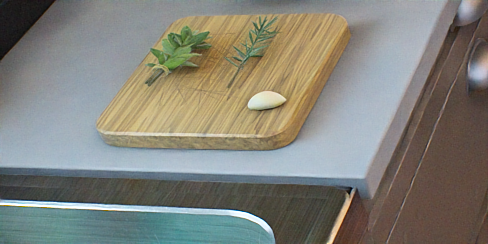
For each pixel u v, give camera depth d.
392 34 1.091
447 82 1.273
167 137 1.008
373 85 1.030
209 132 0.994
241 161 0.982
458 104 1.312
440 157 1.256
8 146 1.080
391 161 1.141
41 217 1.010
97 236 1.005
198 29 1.140
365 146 0.961
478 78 1.337
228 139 0.988
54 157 1.048
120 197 0.979
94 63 1.169
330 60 1.055
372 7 1.139
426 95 1.224
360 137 0.973
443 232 1.299
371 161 0.945
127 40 1.192
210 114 1.015
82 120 1.088
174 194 0.966
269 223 0.910
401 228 1.146
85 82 1.142
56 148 1.059
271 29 1.110
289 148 0.982
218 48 1.103
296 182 0.957
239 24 1.130
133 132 1.019
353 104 1.013
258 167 0.970
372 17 1.123
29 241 1.040
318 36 1.081
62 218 1.002
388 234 1.118
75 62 1.178
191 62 1.093
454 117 1.299
